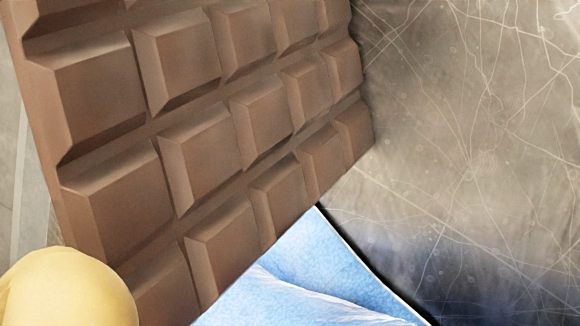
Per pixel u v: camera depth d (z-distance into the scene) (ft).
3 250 5.580
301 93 0.531
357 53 0.642
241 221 0.442
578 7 0.558
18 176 5.193
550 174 0.615
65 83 0.311
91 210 0.323
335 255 0.721
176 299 0.377
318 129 0.576
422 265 0.700
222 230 0.422
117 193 0.340
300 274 0.745
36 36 0.308
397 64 0.642
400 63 0.641
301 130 0.545
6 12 0.297
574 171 0.605
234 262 0.432
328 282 0.735
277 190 0.488
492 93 0.614
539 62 0.587
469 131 0.634
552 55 0.581
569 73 0.579
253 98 0.469
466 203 0.659
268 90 0.488
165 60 0.381
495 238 0.657
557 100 0.591
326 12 0.584
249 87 0.478
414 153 0.664
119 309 0.275
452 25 0.609
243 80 0.473
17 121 5.016
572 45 0.571
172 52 0.387
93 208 0.324
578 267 0.631
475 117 0.628
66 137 0.313
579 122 0.589
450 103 0.633
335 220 0.724
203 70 0.414
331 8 0.594
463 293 0.691
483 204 0.652
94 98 0.328
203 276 0.410
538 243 0.641
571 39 0.569
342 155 0.595
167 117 0.395
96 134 0.329
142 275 0.362
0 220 5.470
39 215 5.236
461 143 0.641
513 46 0.592
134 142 0.368
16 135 5.068
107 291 0.275
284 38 0.517
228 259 0.426
